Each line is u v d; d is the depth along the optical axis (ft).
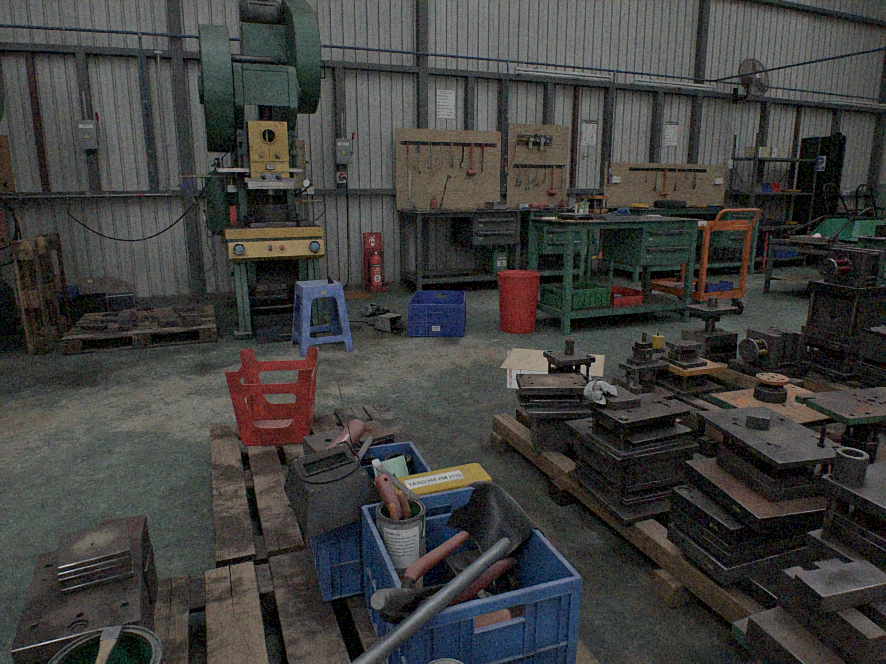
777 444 4.473
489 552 3.824
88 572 3.605
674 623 4.979
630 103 24.002
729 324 15.950
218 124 13.285
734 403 7.489
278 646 4.737
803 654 2.813
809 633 2.949
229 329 15.401
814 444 4.464
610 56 23.209
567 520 6.574
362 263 21.346
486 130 22.050
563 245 21.946
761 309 17.920
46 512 6.663
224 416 9.557
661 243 15.310
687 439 5.960
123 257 18.454
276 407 8.199
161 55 17.355
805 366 10.136
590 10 22.468
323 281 13.499
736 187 27.048
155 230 18.629
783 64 26.538
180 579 4.866
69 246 17.834
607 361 12.575
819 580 2.872
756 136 24.867
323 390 10.795
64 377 11.480
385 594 2.844
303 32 14.524
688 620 5.011
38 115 16.651
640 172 24.431
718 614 5.076
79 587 3.600
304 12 14.884
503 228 20.621
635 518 5.680
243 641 4.197
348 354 13.109
